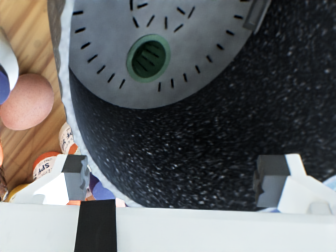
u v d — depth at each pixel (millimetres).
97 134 358
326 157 355
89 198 539
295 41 409
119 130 419
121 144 392
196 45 449
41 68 495
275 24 430
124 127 432
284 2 419
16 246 137
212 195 368
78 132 264
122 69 446
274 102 412
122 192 305
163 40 435
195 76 472
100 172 287
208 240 127
